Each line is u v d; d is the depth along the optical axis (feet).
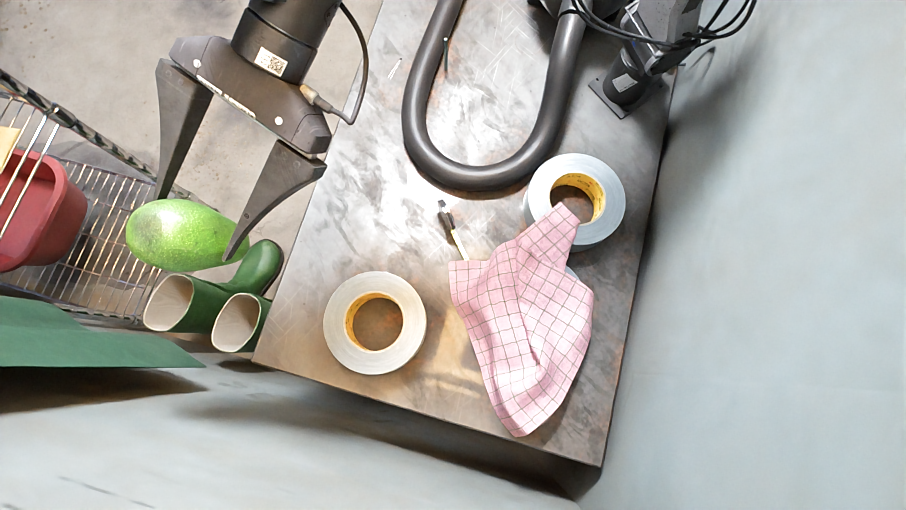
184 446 1.466
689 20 1.782
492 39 2.486
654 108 2.378
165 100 1.231
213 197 4.607
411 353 1.955
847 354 0.966
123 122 4.813
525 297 1.979
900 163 0.965
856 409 0.912
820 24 1.367
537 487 2.376
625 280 2.174
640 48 1.995
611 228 2.069
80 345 1.623
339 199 2.288
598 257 2.202
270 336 2.138
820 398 1.004
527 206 2.138
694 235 1.801
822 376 1.014
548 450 2.007
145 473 1.186
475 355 2.105
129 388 1.976
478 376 2.083
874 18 1.154
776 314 1.215
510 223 2.247
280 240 4.494
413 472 1.960
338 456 1.869
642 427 1.796
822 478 0.945
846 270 1.028
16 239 3.971
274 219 4.544
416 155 2.228
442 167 2.188
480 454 2.838
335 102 4.831
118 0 5.165
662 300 1.928
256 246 4.314
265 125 1.159
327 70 4.920
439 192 2.289
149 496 1.070
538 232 2.067
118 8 5.140
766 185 1.416
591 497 2.107
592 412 2.041
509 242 2.101
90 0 5.170
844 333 0.988
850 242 1.038
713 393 1.396
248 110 1.156
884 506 0.808
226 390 2.530
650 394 1.805
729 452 1.251
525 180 2.297
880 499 0.818
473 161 2.325
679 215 1.990
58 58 5.003
